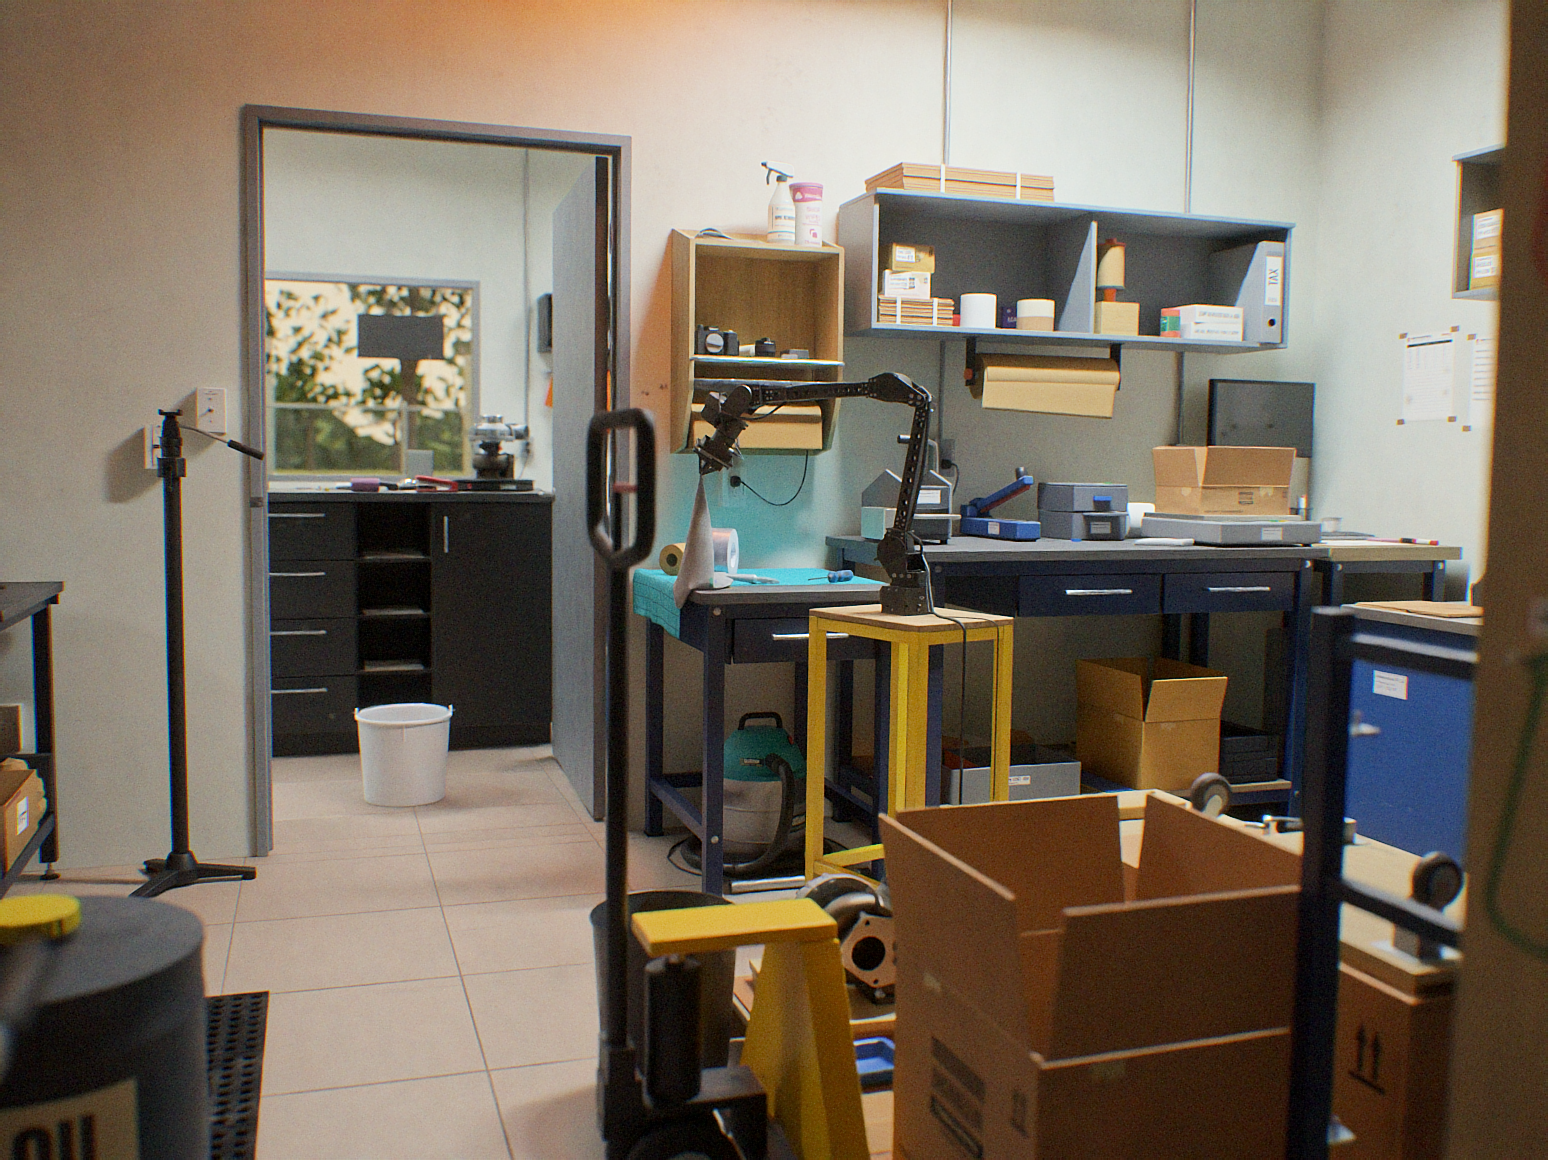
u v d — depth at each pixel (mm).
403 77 3821
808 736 3414
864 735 4417
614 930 1945
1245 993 1612
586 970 3028
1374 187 4542
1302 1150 1553
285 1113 2336
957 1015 1740
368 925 3298
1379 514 4545
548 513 5348
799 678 4241
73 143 3575
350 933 3240
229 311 3728
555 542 5092
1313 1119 1550
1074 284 4283
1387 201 4487
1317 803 1527
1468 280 3874
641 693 4174
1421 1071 1693
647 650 4106
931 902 1758
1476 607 3684
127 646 3712
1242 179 4701
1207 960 1580
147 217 3645
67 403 3620
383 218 7266
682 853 3875
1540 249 924
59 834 3694
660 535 4155
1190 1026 1598
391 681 5738
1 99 3514
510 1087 2451
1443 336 4269
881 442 4357
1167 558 3835
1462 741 3452
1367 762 3772
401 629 5735
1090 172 4515
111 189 3613
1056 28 4437
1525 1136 976
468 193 7393
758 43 4132
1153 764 3920
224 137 3689
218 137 3685
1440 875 1756
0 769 3375
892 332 4106
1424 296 4343
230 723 3811
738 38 4111
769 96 4155
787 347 4221
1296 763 4066
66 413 3621
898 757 3562
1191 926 1560
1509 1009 990
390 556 5262
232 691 3806
